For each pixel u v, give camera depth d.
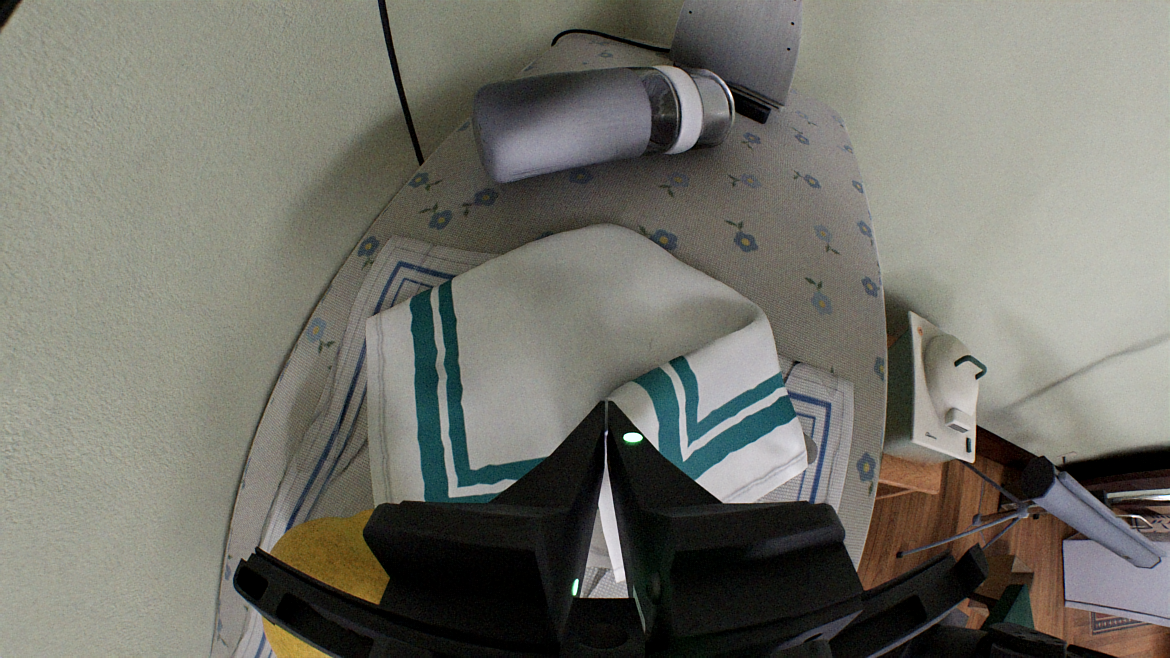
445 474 0.158
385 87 0.293
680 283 0.184
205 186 0.144
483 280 0.189
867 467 0.162
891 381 0.554
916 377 0.469
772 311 0.203
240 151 0.166
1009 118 0.189
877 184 0.458
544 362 0.170
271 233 0.236
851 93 0.358
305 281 0.299
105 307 0.075
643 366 0.166
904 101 0.311
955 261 0.463
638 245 0.196
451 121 0.433
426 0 0.262
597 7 0.399
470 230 0.221
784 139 0.285
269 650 0.091
